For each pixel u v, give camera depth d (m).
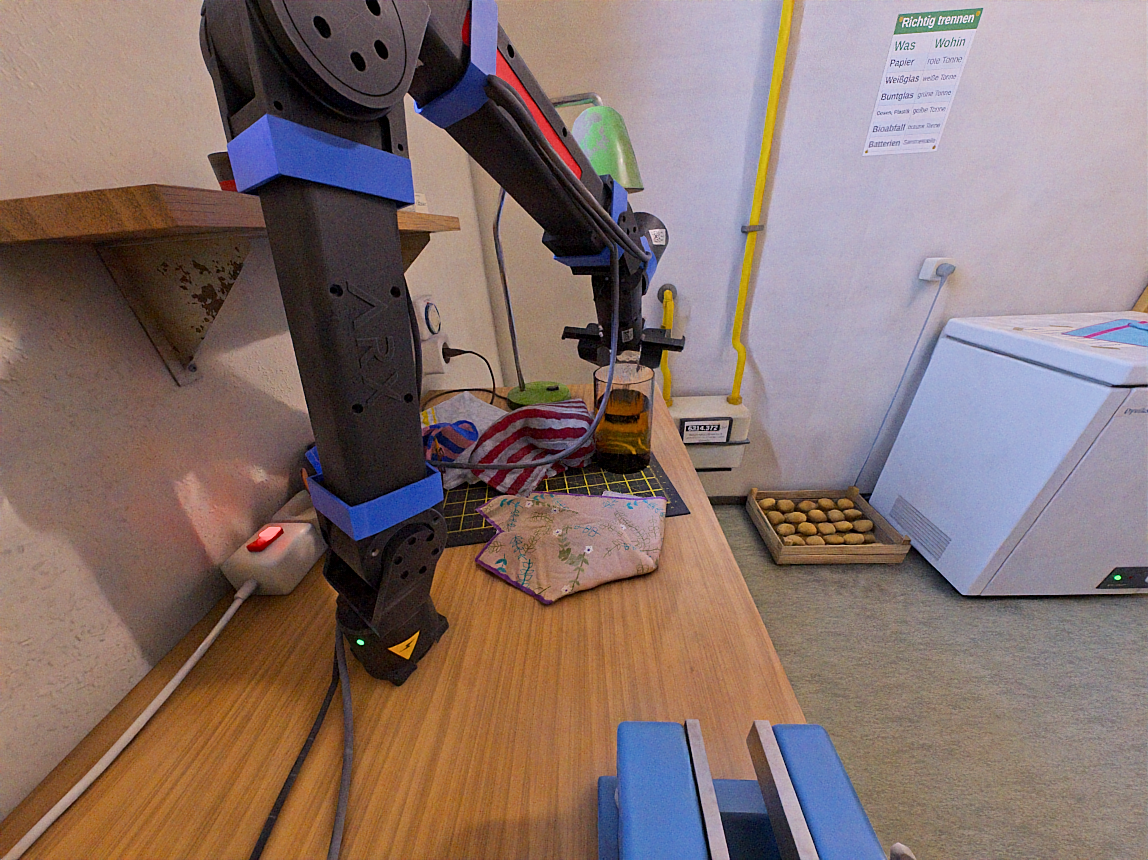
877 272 1.204
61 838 0.201
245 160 0.161
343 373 0.187
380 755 0.229
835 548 1.334
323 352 0.181
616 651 0.279
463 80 0.196
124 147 0.277
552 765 0.220
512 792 0.210
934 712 0.950
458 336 0.982
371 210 0.178
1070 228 1.116
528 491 0.447
